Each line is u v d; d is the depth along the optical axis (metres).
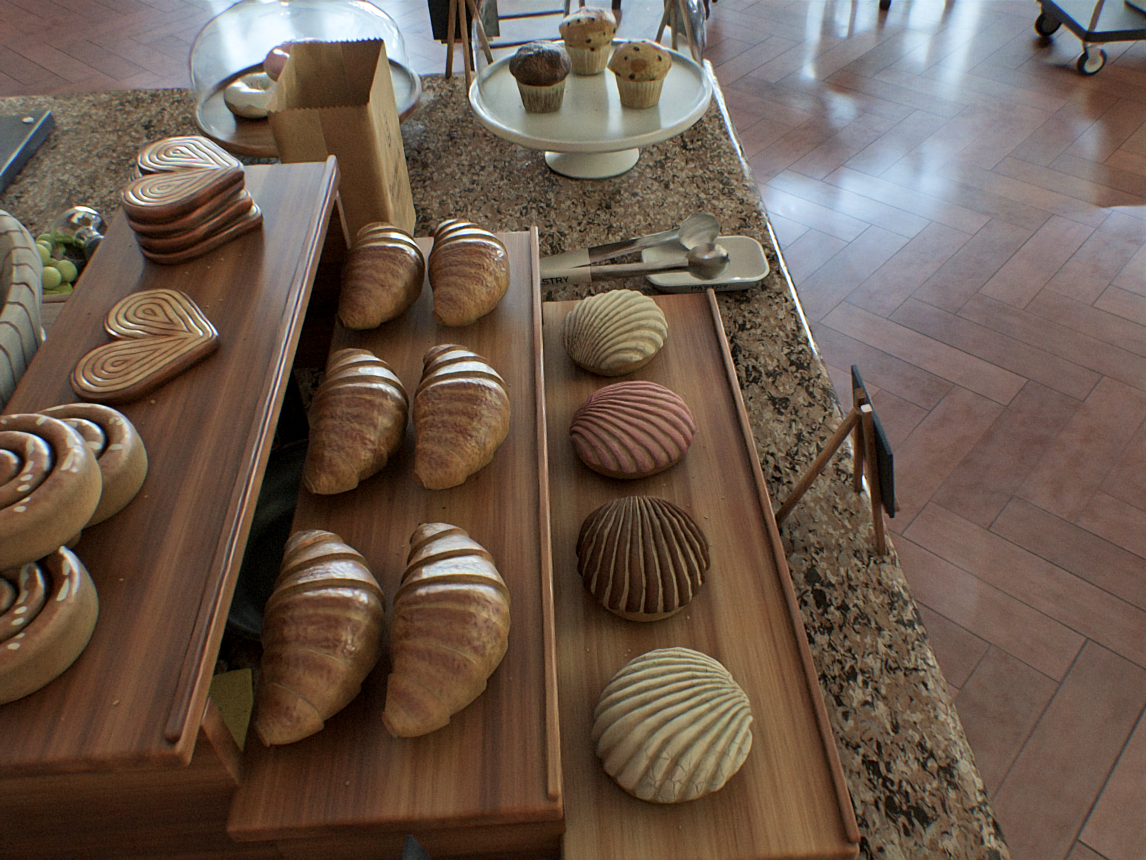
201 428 0.570
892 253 2.643
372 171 0.895
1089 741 1.586
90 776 0.473
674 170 1.169
